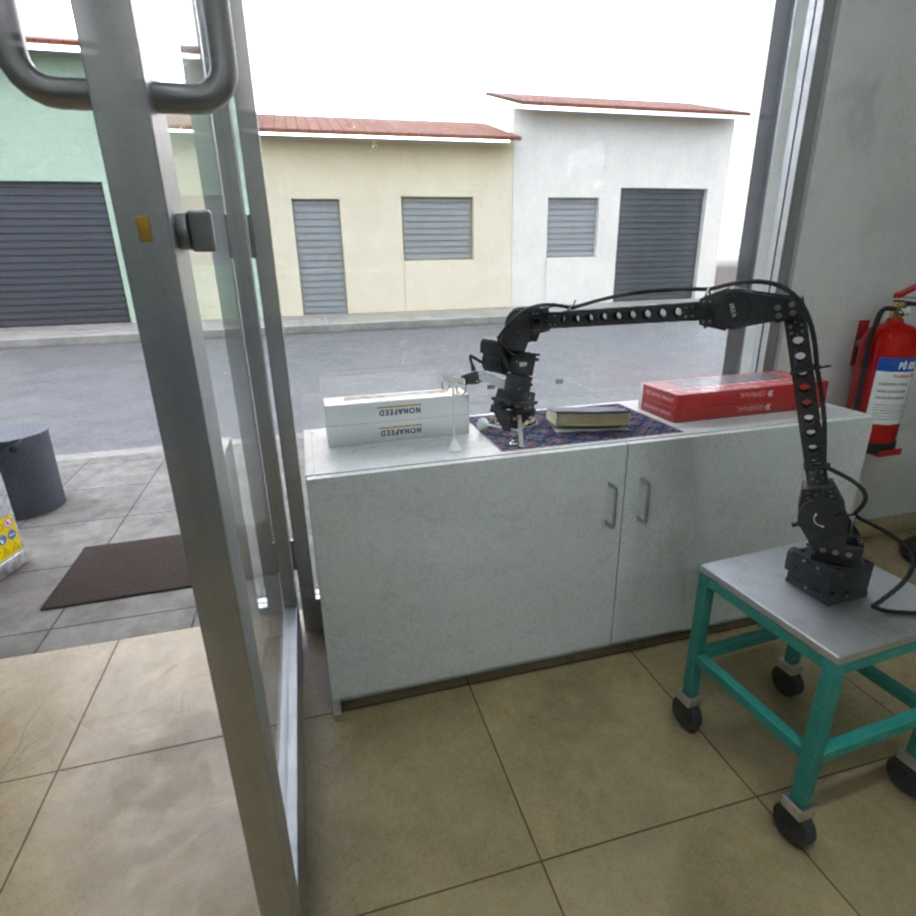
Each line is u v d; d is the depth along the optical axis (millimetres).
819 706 900
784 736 976
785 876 942
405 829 1034
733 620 1603
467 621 1284
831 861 964
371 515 1136
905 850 979
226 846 1011
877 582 1047
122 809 1084
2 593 1815
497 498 1200
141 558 2005
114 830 1044
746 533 1424
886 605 979
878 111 1523
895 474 1999
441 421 1307
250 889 940
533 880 945
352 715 1297
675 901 909
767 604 989
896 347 1609
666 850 988
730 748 1189
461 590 1252
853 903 901
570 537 1284
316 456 1200
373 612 1211
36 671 1460
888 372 1635
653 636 1540
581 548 1302
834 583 967
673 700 1262
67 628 1632
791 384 1441
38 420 4428
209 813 1072
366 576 1178
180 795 1110
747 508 1397
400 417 1277
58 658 1507
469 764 1164
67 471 2894
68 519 2340
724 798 1080
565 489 1238
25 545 2128
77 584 1849
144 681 1417
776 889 924
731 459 1333
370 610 1208
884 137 1553
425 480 1142
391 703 1329
